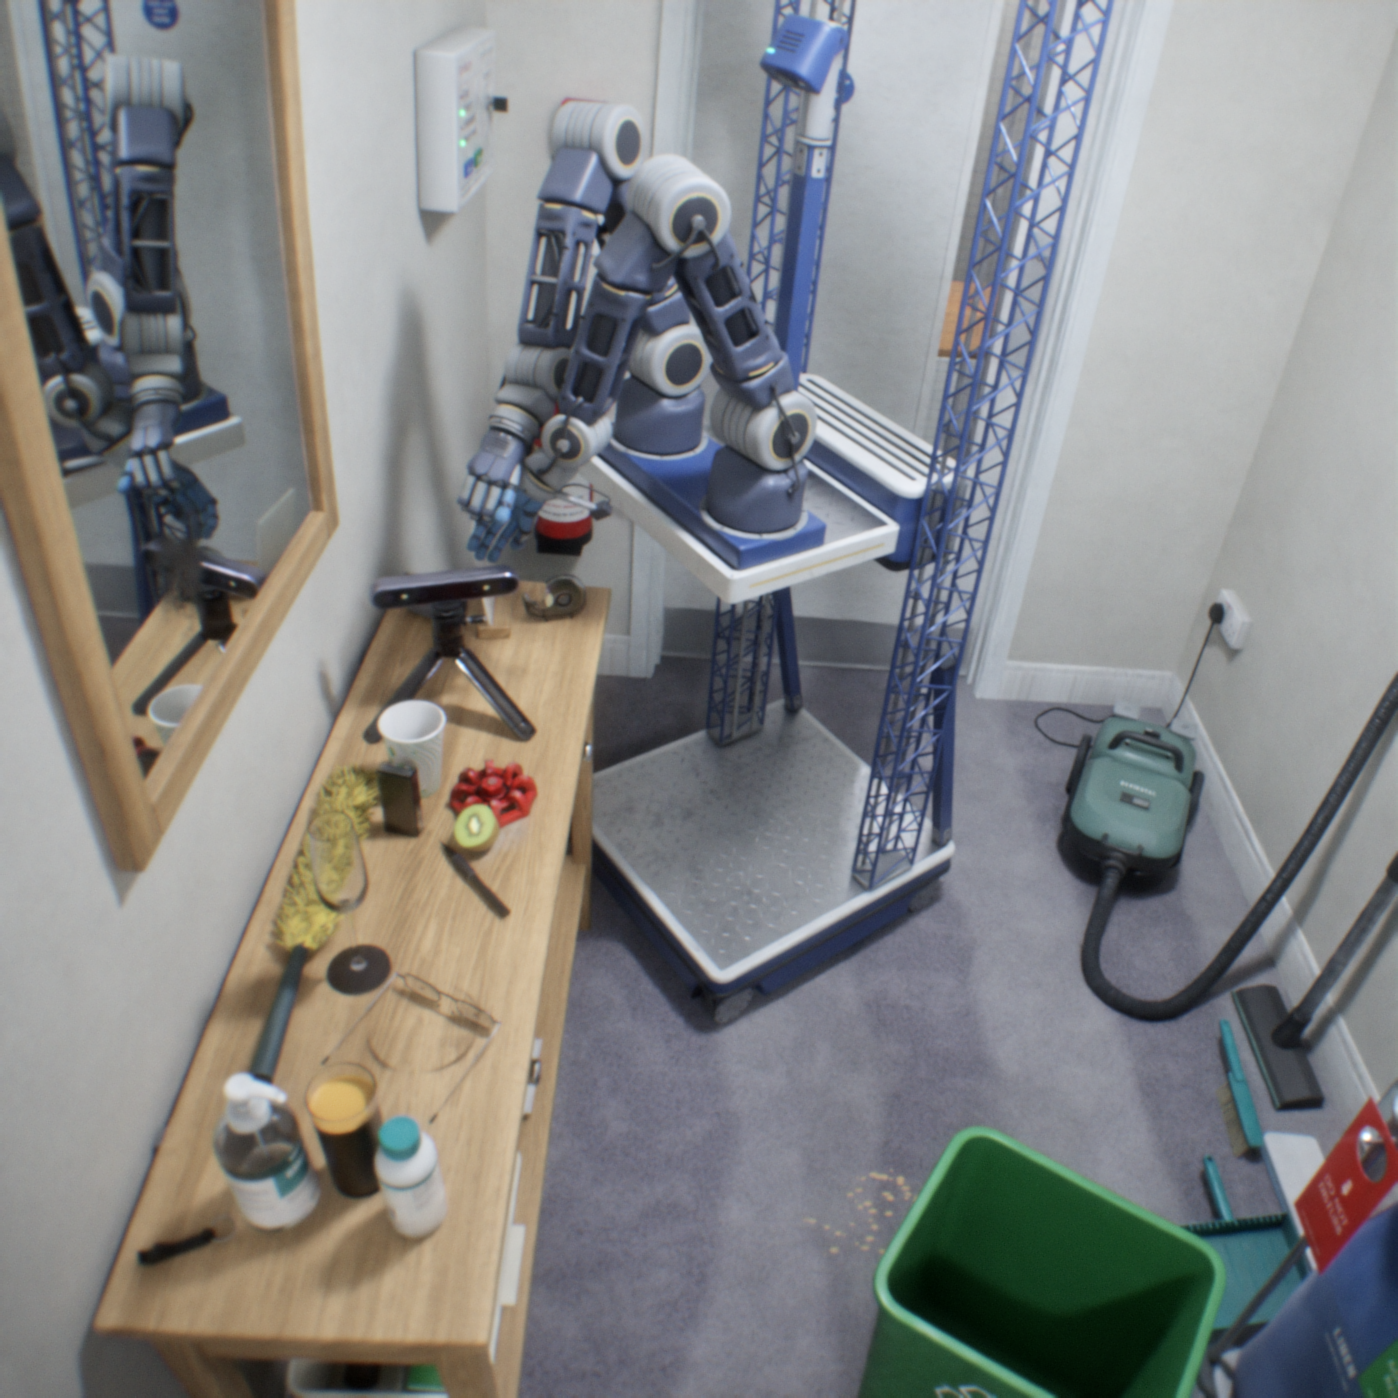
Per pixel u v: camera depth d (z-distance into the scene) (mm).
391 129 1576
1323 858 2379
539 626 1769
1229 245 2521
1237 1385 1472
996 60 4744
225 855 1187
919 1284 1675
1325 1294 1287
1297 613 2572
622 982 2175
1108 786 2593
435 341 1972
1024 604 3010
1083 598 3023
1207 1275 1396
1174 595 3056
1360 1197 1166
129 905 963
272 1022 1082
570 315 2424
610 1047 2051
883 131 2363
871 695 3075
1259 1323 1800
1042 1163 1474
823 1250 1803
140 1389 960
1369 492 2316
